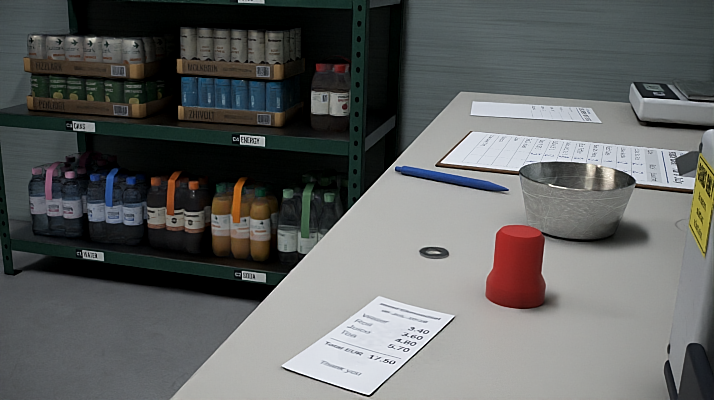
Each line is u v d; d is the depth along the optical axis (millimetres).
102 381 1902
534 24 2381
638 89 1298
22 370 1940
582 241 680
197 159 2802
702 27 2262
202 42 2238
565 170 750
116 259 2409
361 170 2125
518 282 537
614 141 1105
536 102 1428
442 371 451
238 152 2753
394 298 550
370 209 755
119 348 2070
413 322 512
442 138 1090
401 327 505
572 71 2390
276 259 2379
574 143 1064
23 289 2424
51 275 2541
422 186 842
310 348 471
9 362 1977
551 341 492
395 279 585
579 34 2356
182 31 2247
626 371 456
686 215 765
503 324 514
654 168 936
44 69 2363
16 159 3004
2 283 2465
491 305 543
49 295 2387
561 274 603
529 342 490
